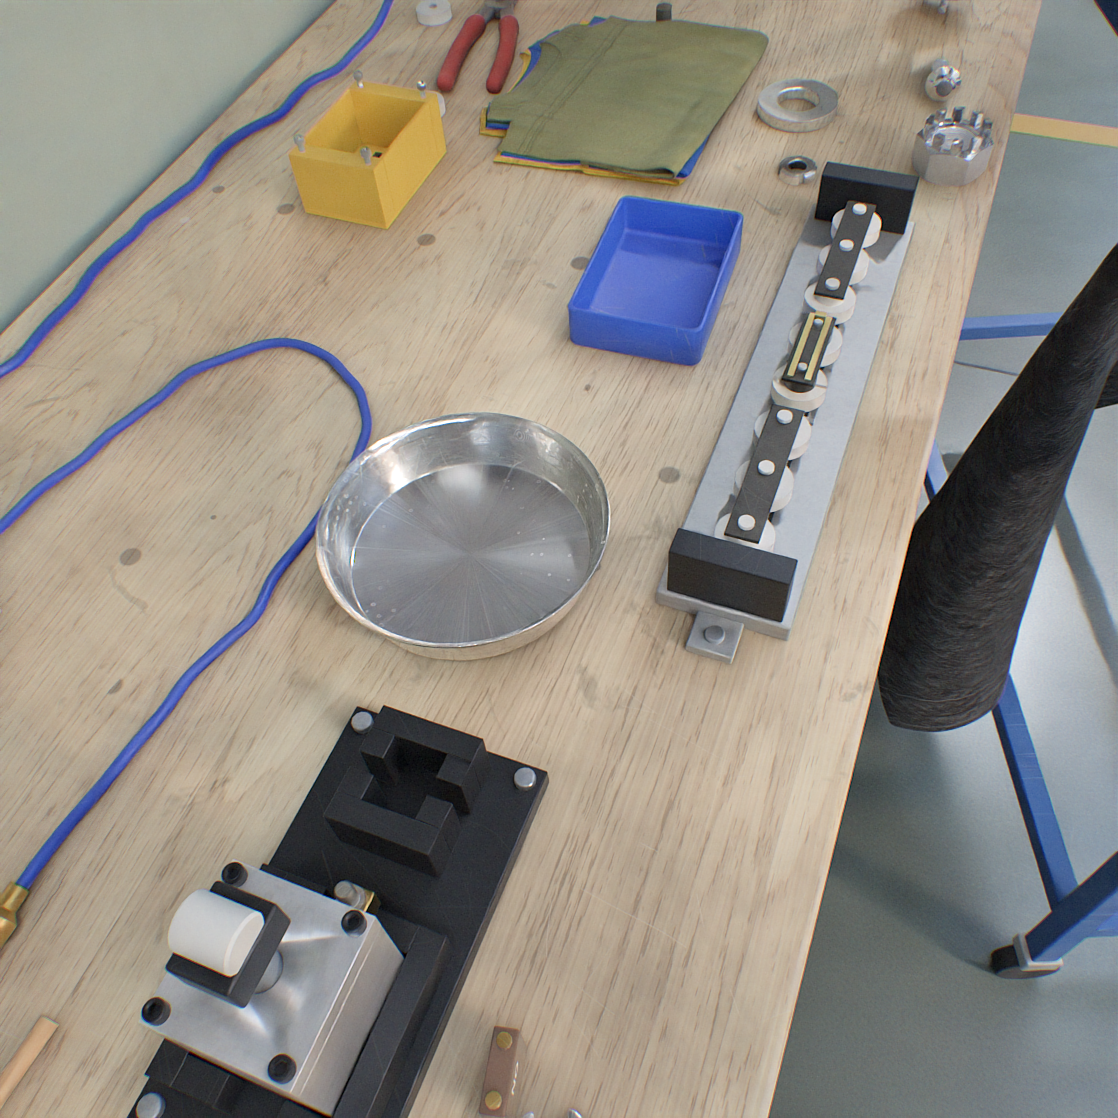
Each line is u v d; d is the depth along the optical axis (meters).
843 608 0.522
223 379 0.647
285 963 0.352
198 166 0.788
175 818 0.475
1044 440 0.717
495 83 0.814
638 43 0.833
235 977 0.312
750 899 0.439
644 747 0.483
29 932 0.448
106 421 0.631
